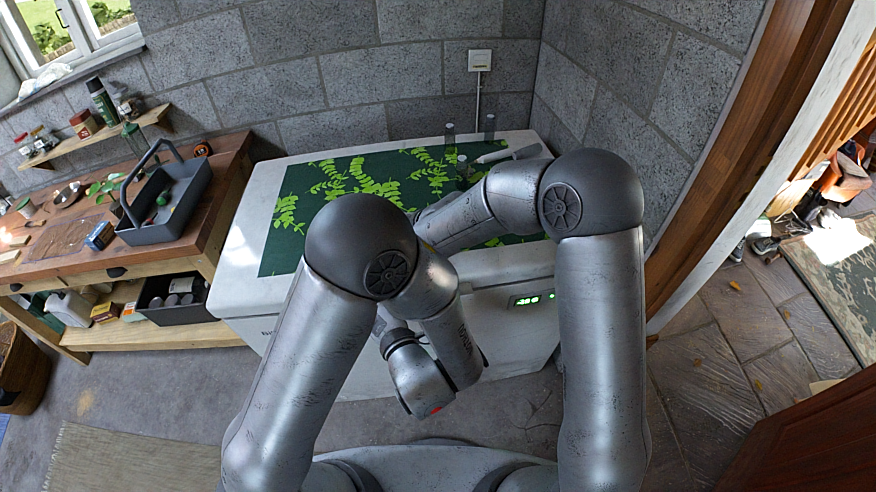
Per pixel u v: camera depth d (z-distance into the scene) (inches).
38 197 39.74
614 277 9.62
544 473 16.05
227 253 30.97
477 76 47.20
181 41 34.39
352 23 38.67
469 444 47.36
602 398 10.12
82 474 36.60
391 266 9.88
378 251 9.51
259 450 10.26
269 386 10.18
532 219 11.62
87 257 29.26
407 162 40.25
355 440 47.79
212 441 45.66
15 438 37.14
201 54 36.55
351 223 9.46
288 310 10.15
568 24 35.60
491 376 51.16
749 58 15.33
